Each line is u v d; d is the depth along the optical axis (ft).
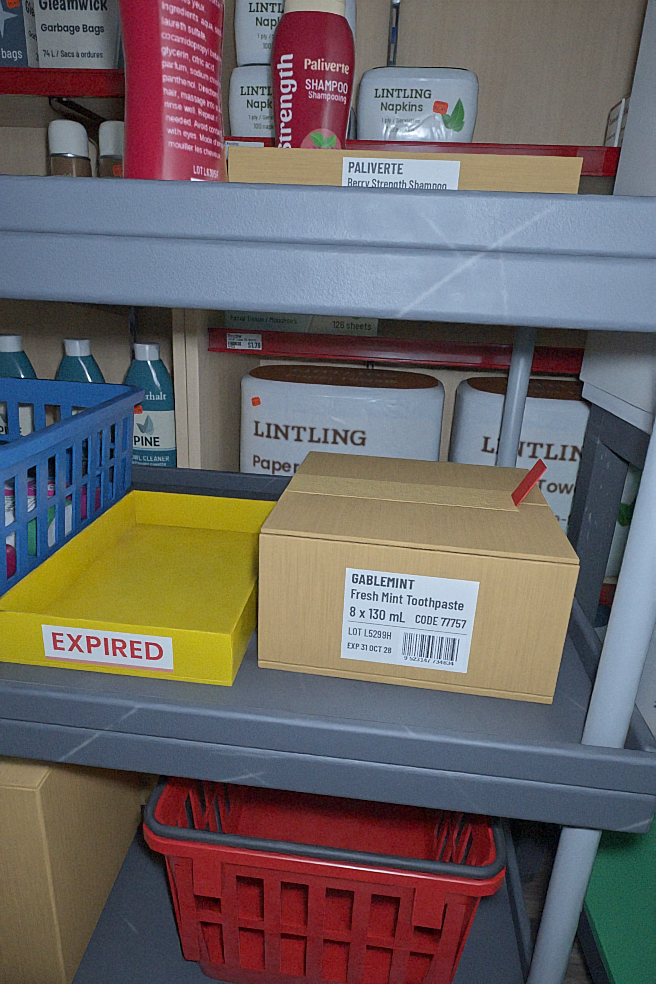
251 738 1.330
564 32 3.502
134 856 2.361
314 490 1.741
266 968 1.888
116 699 1.347
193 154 1.424
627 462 2.322
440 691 1.550
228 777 1.372
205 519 2.396
